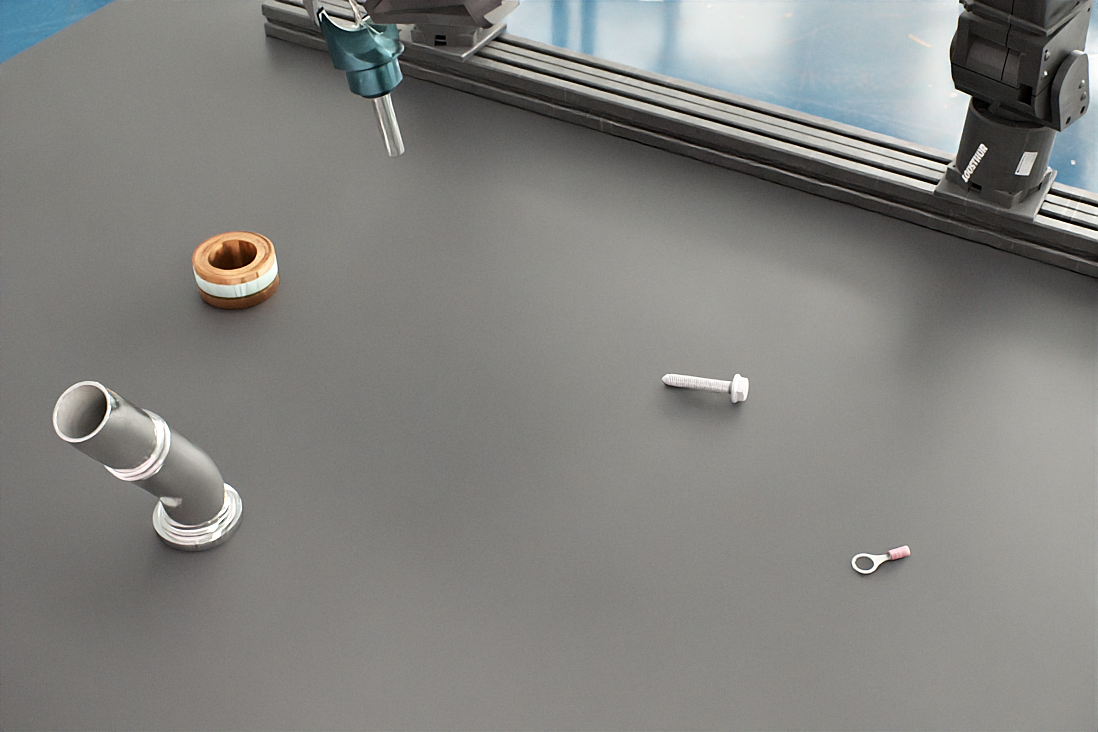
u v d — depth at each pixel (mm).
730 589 698
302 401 810
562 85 1045
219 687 651
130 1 1230
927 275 907
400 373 829
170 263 917
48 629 677
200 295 888
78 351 846
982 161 897
